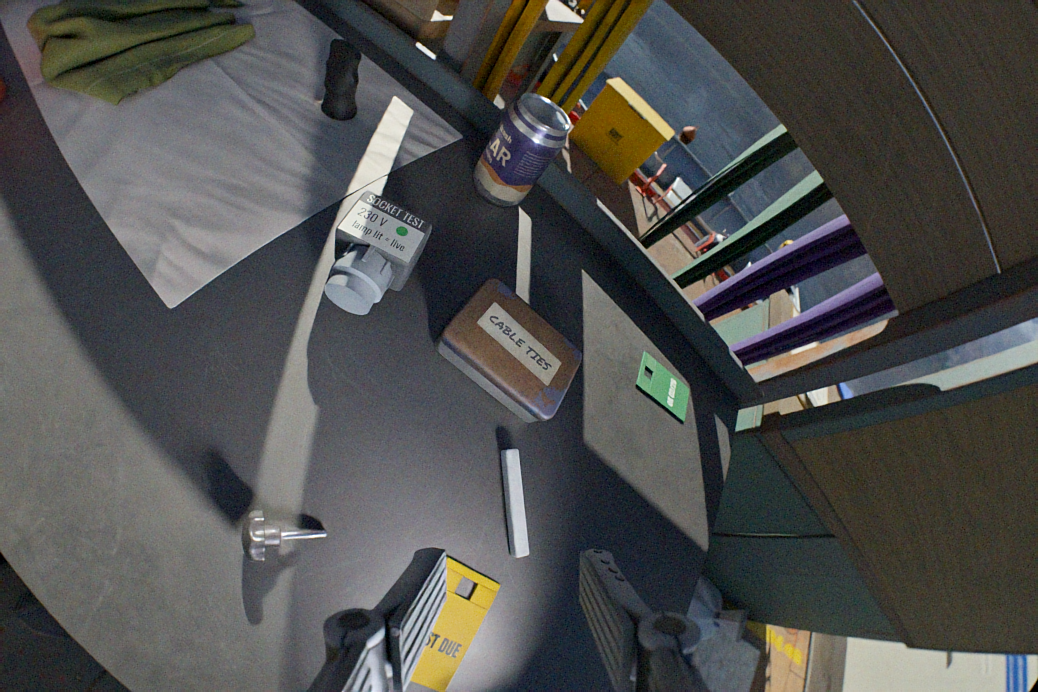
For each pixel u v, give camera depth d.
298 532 0.181
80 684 0.360
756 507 0.730
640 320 0.419
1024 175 0.168
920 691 0.860
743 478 0.690
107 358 0.161
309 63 0.327
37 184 0.154
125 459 0.151
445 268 0.313
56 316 0.148
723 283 0.567
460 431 0.265
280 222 0.253
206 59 0.263
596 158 2.115
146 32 0.209
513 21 0.440
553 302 0.360
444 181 0.353
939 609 0.522
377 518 0.215
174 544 0.149
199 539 0.158
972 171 0.206
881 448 0.420
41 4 0.167
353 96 0.304
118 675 0.102
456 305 0.305
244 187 0.246
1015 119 0.150
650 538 0.310
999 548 0.335
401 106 0.366
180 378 0.184
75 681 0.357
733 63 0.300
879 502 0.479
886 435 0.402
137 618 0.122
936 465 0.365
